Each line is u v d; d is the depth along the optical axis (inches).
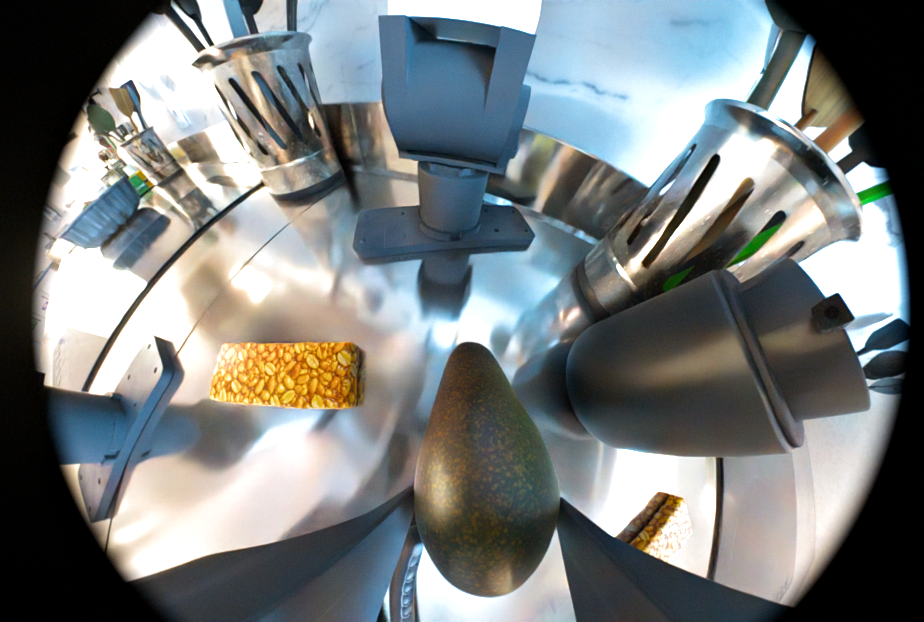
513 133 3.07
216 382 2.63
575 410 3.99
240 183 7.23
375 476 3.13
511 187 8.10
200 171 8.54
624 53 2.57
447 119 2.58
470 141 3.04
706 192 2.26
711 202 2.23
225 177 7.60
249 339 3.81
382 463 3.30
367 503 2.80
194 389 2.64
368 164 8.75
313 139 5.62
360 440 3.44
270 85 2.82
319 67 4.44
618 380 2.85
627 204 6.56
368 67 4.68
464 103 2.31
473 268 6.39
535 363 5.07
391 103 2.27
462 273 6.20
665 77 2.55
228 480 2.04
